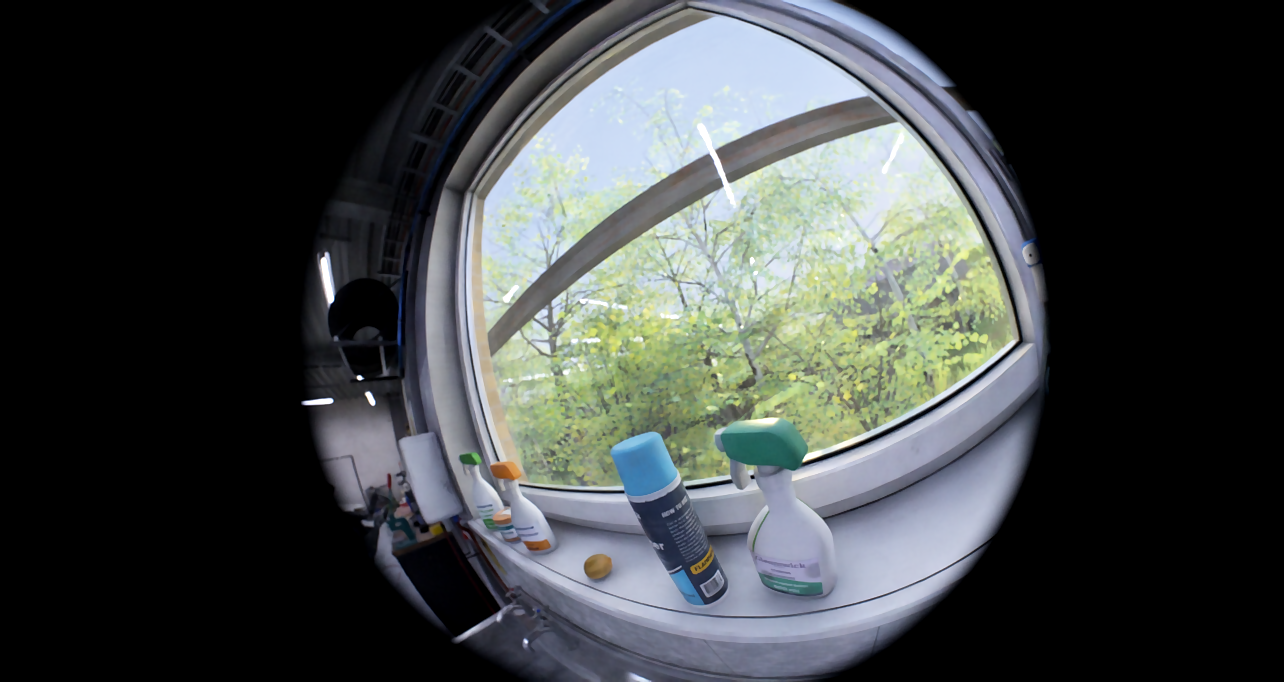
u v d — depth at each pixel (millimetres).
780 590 150
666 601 193
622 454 210
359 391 2601
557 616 332
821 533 145
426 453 545
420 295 781
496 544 369
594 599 206
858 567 134
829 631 76
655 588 223
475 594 666
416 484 444
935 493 146
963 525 73
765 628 112
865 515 206
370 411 3062
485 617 568
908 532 130
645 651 205
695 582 177
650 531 195
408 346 837
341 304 535
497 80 665
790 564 143
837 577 138
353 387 2368
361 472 2016
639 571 269
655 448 219
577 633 281
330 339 1069
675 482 215
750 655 126
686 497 219
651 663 186
